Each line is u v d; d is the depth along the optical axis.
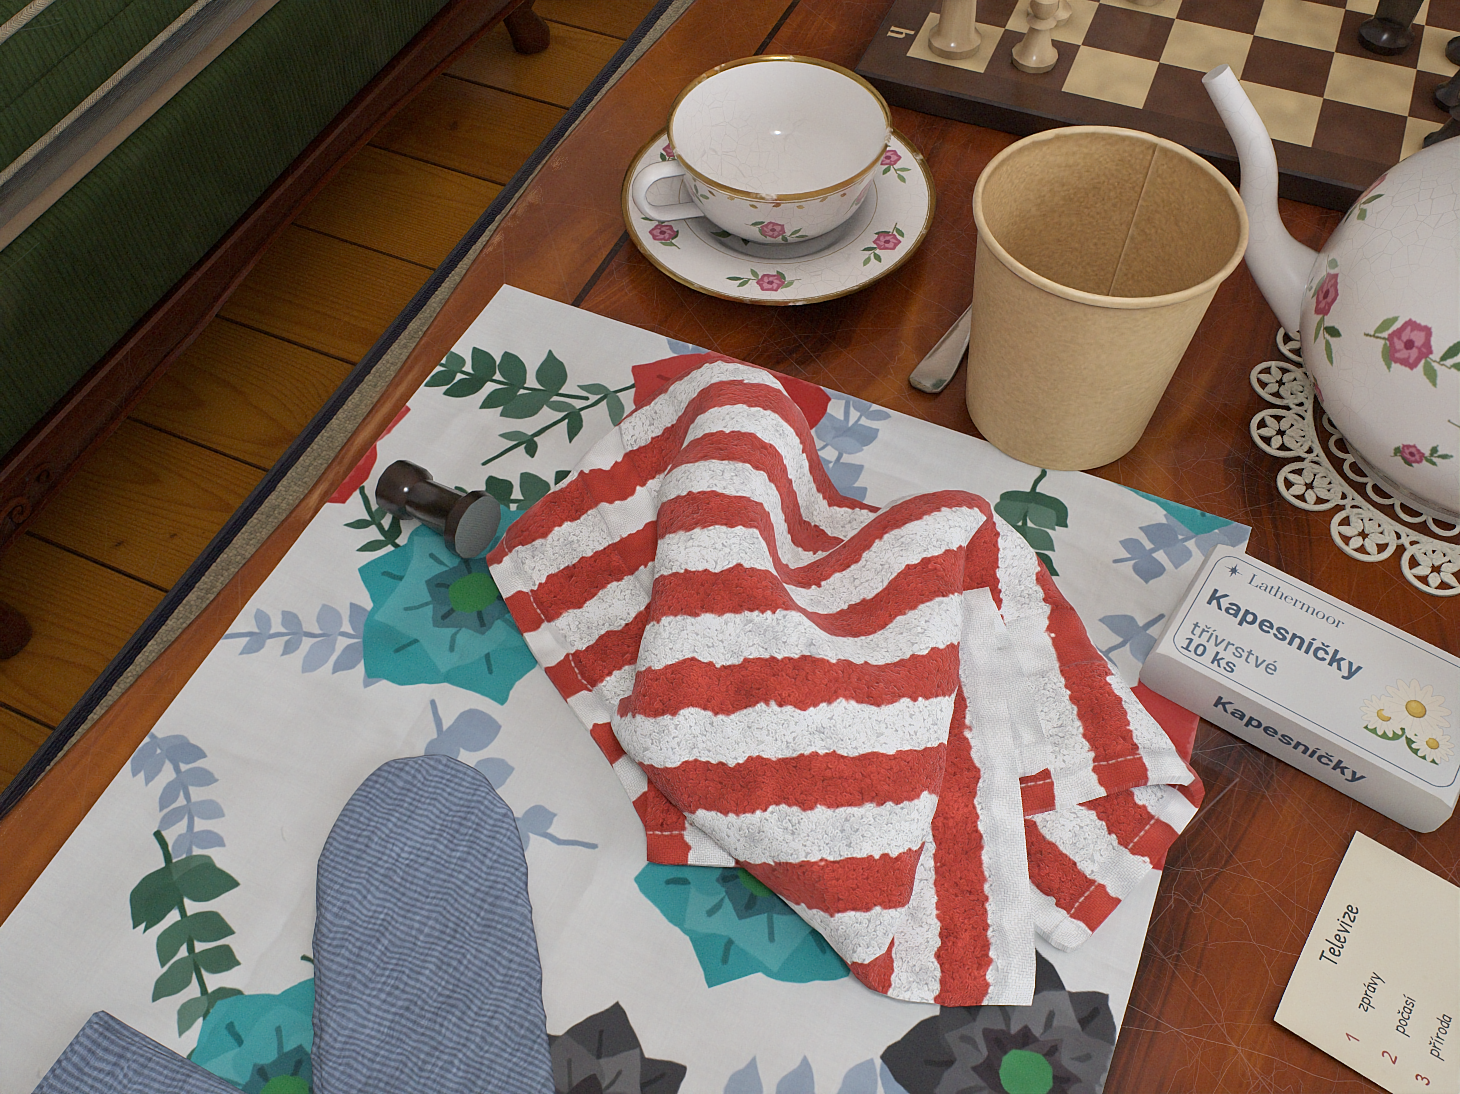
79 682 1.089
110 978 0.418
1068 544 0.509
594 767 0.457
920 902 0.414
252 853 0.441
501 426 0.548
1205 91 0.645
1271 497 0.521
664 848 0.424
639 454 0.516
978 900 0.412
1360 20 0.677
